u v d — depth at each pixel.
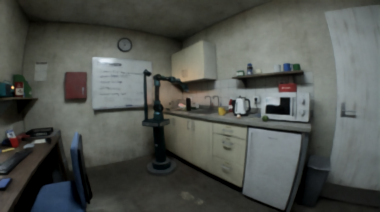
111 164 1.990
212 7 1.678
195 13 1.845
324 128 1.041
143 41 2.370
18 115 0.993
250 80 1.752
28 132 0.955
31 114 1.204
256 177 1.133
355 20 0.590
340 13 0.691
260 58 1.615
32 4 0.793
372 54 0.529
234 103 1.770
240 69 1.870
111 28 1.963
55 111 1.463
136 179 1.639
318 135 1.090
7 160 0.389
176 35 2.647
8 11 0.516
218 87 2.203
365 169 0.564
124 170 1.849
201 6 1.659
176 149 2.248
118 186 1.429
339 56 0.797
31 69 1.181
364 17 0.507
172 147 2.349
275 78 1.477
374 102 0.555
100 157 1.899
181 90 2.967
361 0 0.516
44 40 1.266
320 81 1.066
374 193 0.418
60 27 1.404
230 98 1.917
